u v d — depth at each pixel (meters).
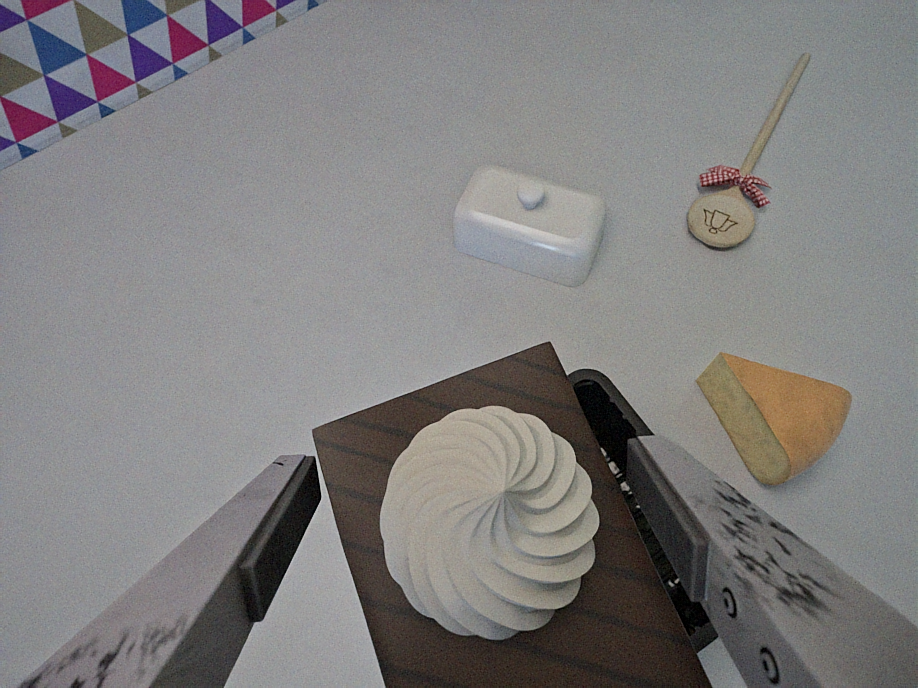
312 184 0.579
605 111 0.596
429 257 0.529
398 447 0.100
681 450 0.096
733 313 0.482
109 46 0.597
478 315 0.498
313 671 0.385
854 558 0.393
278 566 0.083
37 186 0.604
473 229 0.490
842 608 0.059
